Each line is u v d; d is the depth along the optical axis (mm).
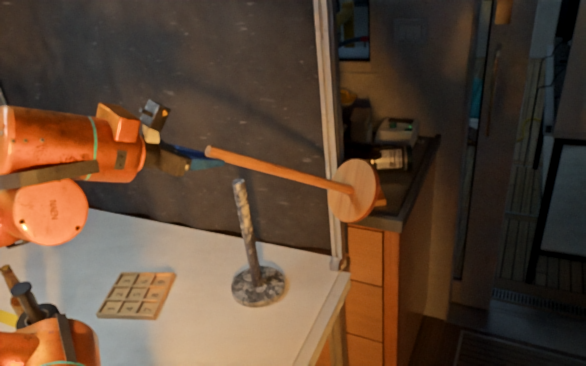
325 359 1844
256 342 1164
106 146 701
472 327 2137
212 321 1243
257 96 1226
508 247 2546
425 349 2074
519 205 2839
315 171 1286
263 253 1451
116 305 1332
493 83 1589
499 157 1796
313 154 1258
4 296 1445
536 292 2259
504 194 1864
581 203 2411
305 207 1368
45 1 1372
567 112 1823
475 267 2103
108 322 1291
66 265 1535
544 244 2196
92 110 1535
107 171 717
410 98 1718
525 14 1516
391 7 1584
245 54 1177
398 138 1651
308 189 1329
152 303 1319
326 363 1855
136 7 1249
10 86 1660
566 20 2667
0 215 700
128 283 1405
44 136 647
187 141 1419
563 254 2152
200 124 1371
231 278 1375
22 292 886
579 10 1638
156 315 1281
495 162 1813
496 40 1593
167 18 1220
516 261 2450
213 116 1341
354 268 1518
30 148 637
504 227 2689
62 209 665
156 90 1370
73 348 653
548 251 2177
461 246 2603
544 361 1948
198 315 1268
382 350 1664
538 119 3685
